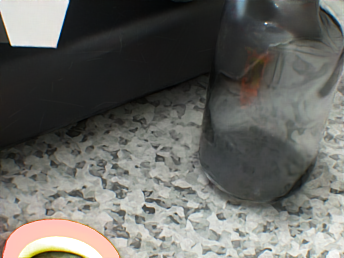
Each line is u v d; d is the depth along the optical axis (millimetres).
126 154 348
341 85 385
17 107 323
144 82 352
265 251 326
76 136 351
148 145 352
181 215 332
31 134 336
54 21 137
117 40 332
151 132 357
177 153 351
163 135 356
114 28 332
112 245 312
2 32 142
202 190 341
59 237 312
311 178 350
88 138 351
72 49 324
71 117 342
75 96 336
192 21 346
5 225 321
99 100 345
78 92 336
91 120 358
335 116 373
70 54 324
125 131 356
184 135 357
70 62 325
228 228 330
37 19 137
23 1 133
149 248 321
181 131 359
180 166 347
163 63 352
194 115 365
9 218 323
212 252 323
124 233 324
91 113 348
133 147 351
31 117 330
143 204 334
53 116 336
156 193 337
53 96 330
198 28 350
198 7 346
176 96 371
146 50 342
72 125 355
